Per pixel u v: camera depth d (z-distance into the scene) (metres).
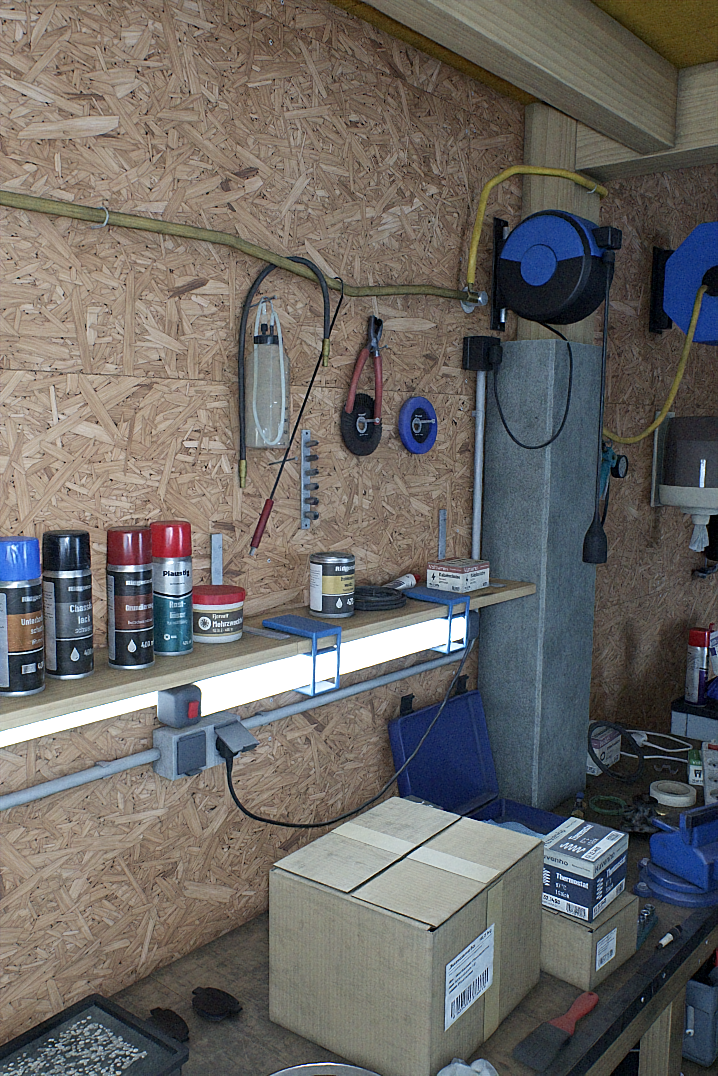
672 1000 1.823
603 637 2.868
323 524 1.833
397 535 2.020
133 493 1.480
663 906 1.844
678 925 1.737
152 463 1.503
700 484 2.922
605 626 2.872
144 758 1.514
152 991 1.548
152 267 1.468
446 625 1.851
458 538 2.203
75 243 1.361
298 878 1.416
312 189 1.723
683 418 3.196
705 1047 2.339
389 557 2.005
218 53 1.528
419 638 1.776
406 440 1.979
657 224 2.889
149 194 1.451
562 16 1.614
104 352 1.415
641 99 1.877
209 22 1.508
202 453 1.581
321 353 1.717
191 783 1.631
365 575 1.948
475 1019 1.398
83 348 1.387
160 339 1.493
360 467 1.903
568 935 1.577
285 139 1.660
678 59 1.954
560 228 2.033
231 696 1.411
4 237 1.277
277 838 1.815
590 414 2.271
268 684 1.471
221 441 1.611
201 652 1.434
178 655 1.413
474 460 2.207
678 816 1.937
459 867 1.444
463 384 2.159
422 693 2.148
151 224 1.412
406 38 1.866
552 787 2.301
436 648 1.861
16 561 1.173
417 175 1.956
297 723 1.829
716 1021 2.343
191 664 1.363
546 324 2.191
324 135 1.734
